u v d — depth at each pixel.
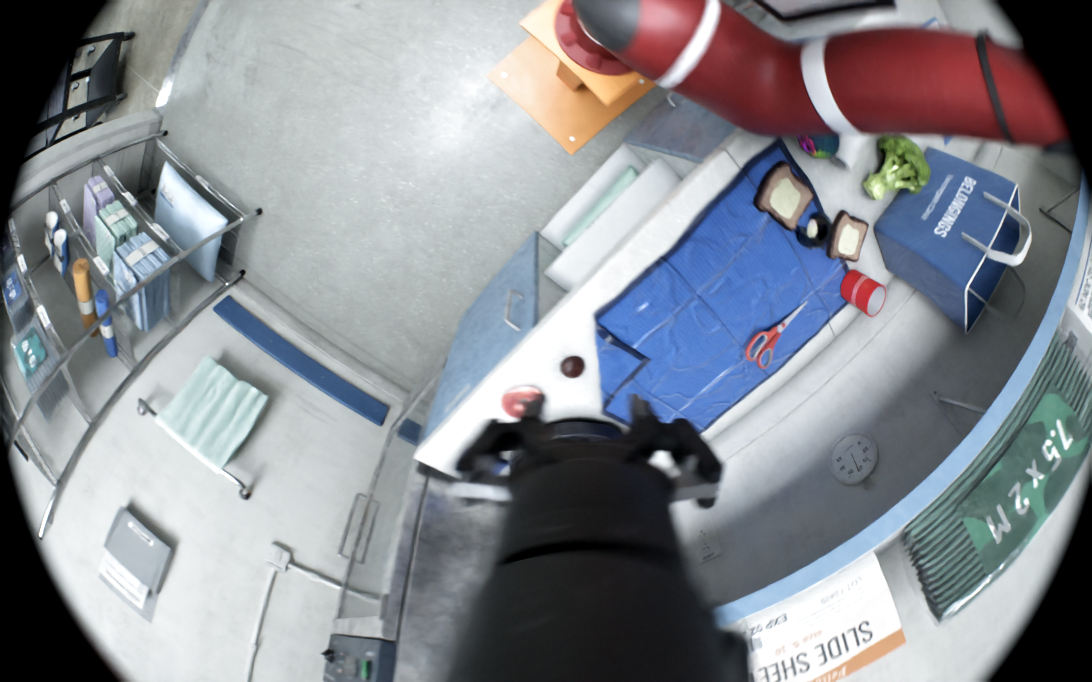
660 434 0.202
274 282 1.514
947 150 0.394
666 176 0.887
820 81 0.185
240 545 0.764
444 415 0.917
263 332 1.407
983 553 0.106
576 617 0.059
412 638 0.546
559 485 0.114
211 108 0.909
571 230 1.305
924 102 0.098
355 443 1.486
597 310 0.654
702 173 0.516
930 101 0.092
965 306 0.320
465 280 1.585
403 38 0.958
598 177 1.228
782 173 0.491
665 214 0.558
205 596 0.510
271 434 1.170
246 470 0.978
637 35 0.244
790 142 0.471
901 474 0.427
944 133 0.103
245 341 1.309
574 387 0.765
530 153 1.282
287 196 1.273
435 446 0.871
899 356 0.549
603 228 0.973
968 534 0.151
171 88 0.724
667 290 0.638
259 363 1.316
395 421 1.599
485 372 0.838
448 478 0.971
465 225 1.440
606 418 0.825
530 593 0.069
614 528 0.091
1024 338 0.220
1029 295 0.213
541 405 0.238
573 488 0.111
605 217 0.955
